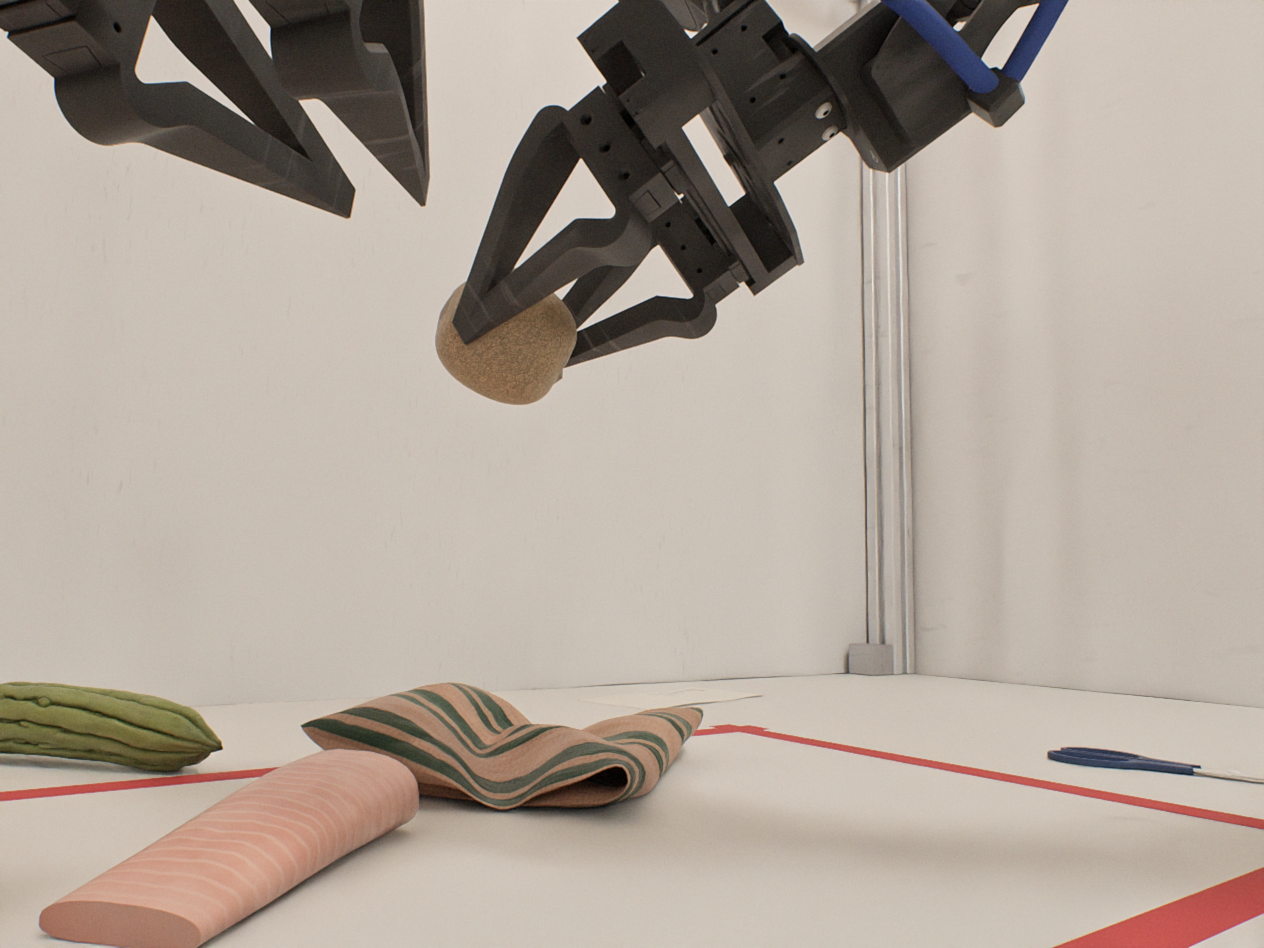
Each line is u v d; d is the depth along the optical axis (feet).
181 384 2.303
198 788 1.349
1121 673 3.102
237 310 2.410
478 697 1.666
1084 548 3.231
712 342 3.414
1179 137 3.112
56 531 2.121
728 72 1.018
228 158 0.773
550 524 2.928
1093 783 1.538
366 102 0.691
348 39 0.609
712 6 1.038
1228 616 2.855
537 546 2.893
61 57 0.662
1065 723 2.296
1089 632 3.189
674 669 3.167
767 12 1.012
